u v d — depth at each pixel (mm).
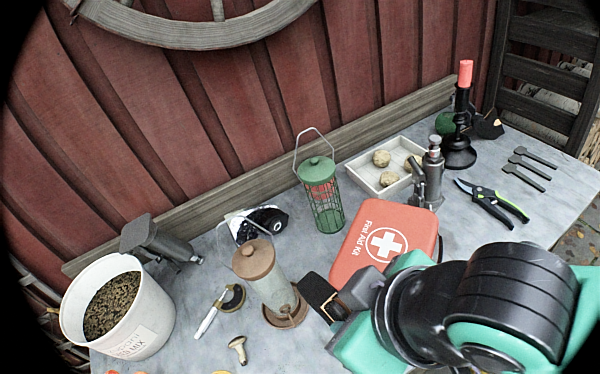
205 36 515
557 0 745
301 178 603
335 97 839
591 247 1278
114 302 565
